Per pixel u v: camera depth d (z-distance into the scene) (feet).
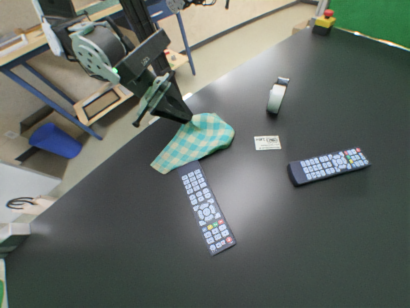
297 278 0.682
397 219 0.750
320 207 0.831
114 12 2.977
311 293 0.645
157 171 1.033
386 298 0.596
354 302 0.607
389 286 0.616
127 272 0.749
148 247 0.806
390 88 1.259
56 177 4.123
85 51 0.566
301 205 0.848
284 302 0.640
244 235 0.803
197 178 0.906
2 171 2.951
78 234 0.863
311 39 1.802
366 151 0.969
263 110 1.216
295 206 0.849
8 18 2.903
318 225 0.787
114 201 0.953
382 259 0.672
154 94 0.793
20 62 2.481
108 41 0.609
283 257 0.733
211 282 0.707
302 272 0.691
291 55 1.619
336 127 1.085
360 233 0.742
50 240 0.855
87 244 0.831
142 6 1.245
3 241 0.765
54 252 0.818
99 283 0.728
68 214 0.933
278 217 0.831
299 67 1.490
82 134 5.129
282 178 0.936
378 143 0.990
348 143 1.011
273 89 0.996
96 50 0.577
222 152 1.059
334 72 1.419
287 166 0.946
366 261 0.678
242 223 0.834
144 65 0.591
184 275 0.730
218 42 7.550
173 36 6.156
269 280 0.690
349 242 0.729
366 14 1.670
